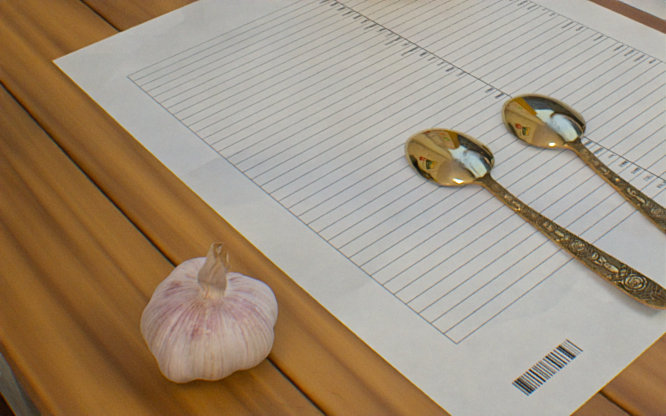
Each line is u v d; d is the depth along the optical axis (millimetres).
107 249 490
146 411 402
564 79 611
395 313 449
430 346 432
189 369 397
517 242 488
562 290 458
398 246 488
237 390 412
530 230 495
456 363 423
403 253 483
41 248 490
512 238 490
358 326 443
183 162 550
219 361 396
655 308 446
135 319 448
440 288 462
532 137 552
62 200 523
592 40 649
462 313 448
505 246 486
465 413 400
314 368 422
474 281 466
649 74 612
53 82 625
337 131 572
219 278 394
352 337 438
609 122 571
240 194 525
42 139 572
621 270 462
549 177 530
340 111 589
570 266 472
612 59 628
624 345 428
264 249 488
